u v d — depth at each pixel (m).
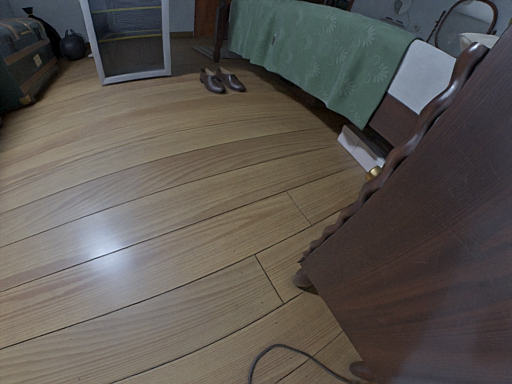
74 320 0.277
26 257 0.310
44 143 0.550
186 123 0.759
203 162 0.635
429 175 0.126
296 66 0.770
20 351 0.196
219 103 0.914
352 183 0.721
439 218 0.126
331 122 1.025
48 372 0.198
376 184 0.176
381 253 0.192
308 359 0.339
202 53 1.542
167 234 0.460
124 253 0.403
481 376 0.090
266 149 0.739
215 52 1.312
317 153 0.793
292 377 0.309
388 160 0.159
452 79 0.088
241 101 0.967
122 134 0.656
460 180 0.104
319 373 0.318
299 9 0.608
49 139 0.569
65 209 0.422
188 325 0.344
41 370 0.194
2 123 0.555
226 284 0.416
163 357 0.291
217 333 0.346
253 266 0.455
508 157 0.070
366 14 1.844
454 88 0.088
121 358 0.266
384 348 0.209
